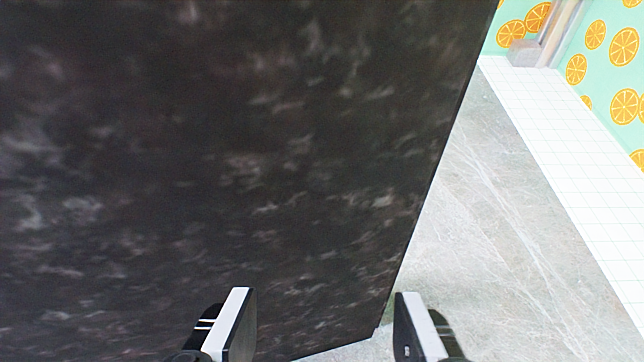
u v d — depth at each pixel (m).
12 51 0.109
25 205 0.147
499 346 0.365
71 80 0.120
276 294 0.251
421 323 0.113
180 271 0.203
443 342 0.111
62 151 0.135
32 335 0.206
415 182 0.216
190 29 0.119
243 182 0.172
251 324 0.128
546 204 0.490
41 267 0.172
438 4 0.143
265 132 0.156
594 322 0.388
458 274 0.413
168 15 0.115
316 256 0.234
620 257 0.447
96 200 0.155
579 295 0.407
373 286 0.288
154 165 0.151
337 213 0.211
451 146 0.551
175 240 0.185
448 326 0.119
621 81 0.583
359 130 0.173
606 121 0.610
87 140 0.135
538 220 0.471
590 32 0.643
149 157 0.148
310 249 0.227
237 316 0.114
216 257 0.204
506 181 0.512
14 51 0.110
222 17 0.120
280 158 0.169
